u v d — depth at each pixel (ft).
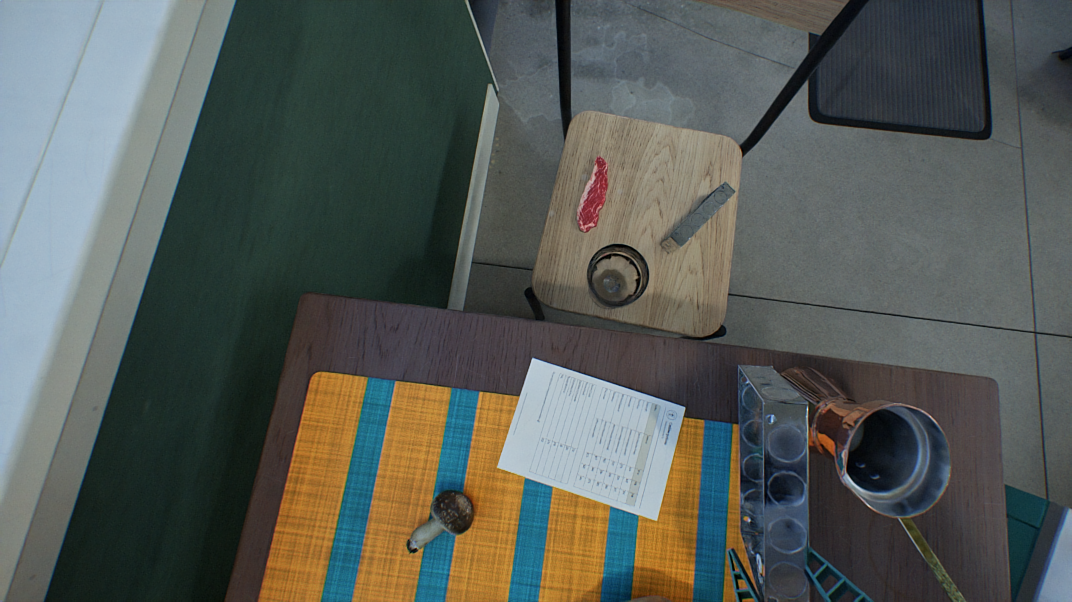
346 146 1.749
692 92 3.999
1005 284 3.702
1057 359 3.589
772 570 0.732
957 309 3.655
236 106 1.211
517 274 3.654
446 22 2.600
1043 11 4.221
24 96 0.821
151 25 0.853
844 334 3.601
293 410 1.131
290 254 1.501
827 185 3.847
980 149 3.935
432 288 2.914
